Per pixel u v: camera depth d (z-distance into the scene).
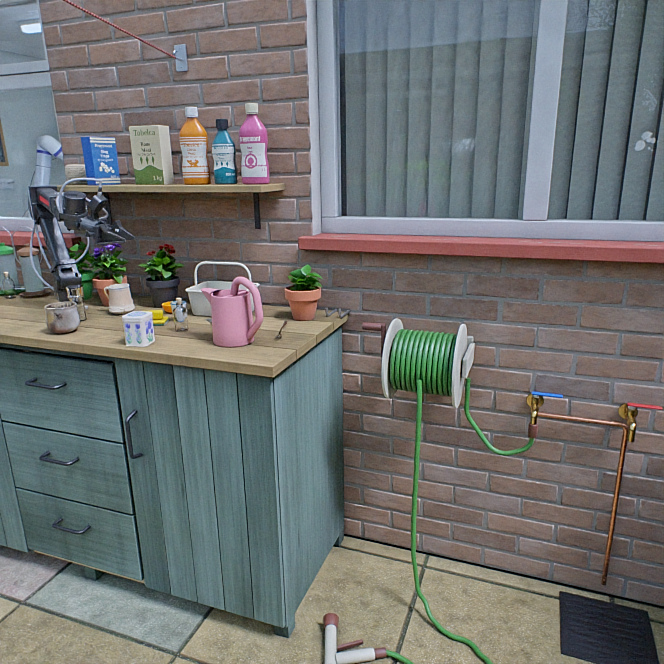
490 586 1.872
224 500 1.576
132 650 1.648
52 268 1.900
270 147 1.815
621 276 1.556
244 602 1.661
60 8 1.948
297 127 1.766
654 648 1.622
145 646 1.661
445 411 1.854
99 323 1.777
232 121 1.840
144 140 1.850
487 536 1.931
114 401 1.621
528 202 1.668
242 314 1.503
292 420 1.558
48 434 1.763
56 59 2.009
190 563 1.697
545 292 1.638
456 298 1.737
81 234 2.197
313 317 1.782
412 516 1.710
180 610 1.793
